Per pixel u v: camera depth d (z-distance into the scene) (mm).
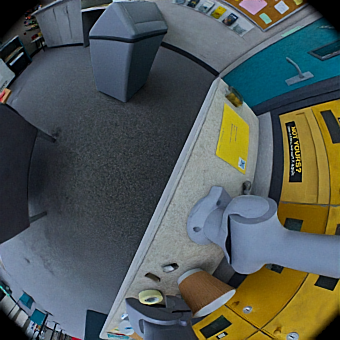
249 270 89
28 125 184
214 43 664
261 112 307
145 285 156
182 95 1001
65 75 485
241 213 105
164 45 913
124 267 738
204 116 214
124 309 120
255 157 284
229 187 233
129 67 425
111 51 282
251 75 415
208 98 236
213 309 96
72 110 615
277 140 226
